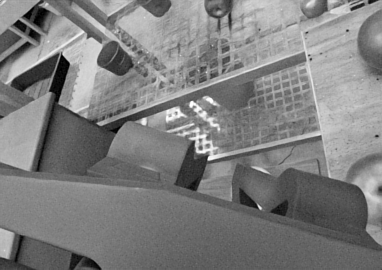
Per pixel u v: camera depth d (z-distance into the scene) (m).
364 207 0.076
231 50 0.661
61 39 2.948
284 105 0.958
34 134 0.502
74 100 2.292
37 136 0.494
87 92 2.223
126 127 0.082
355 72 0.368
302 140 0.883
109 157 0.078
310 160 0.641
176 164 0.077
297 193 0.076
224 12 0.686
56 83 1.041
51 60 1.123
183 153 0.079
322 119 0.370
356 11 0.399
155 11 0.853
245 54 0.644
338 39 0.399
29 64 3.214
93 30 1.124
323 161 1.066
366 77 0.357
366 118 0.340
